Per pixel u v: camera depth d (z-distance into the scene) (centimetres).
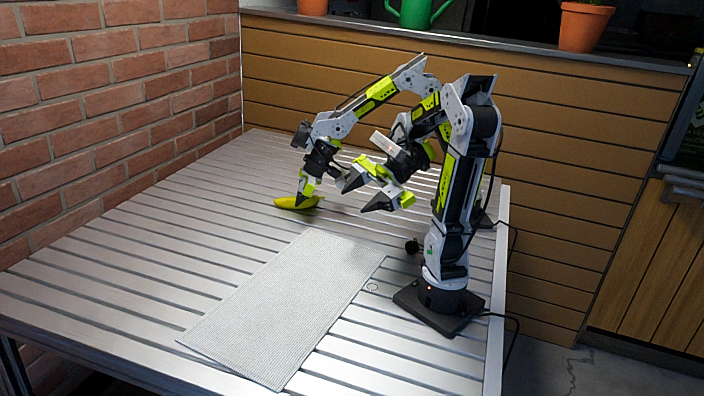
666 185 150.7
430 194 141.6
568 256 172.3
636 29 428.0
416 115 92.2
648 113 143.6
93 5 116.7
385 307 93.4
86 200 129.3
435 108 84.2
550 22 731.2
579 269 173.1
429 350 83.9
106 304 88.1
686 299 164.2
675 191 128.3
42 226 118.0
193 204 123.7
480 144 79.6
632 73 140.5
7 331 86.5
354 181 100.4
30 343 85.3
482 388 77.4
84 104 121.1
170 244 106.4
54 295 88.2
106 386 153.9
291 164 152.7
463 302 94.5
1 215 107.2
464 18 284.3
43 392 130.4
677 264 160.1
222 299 91.6
